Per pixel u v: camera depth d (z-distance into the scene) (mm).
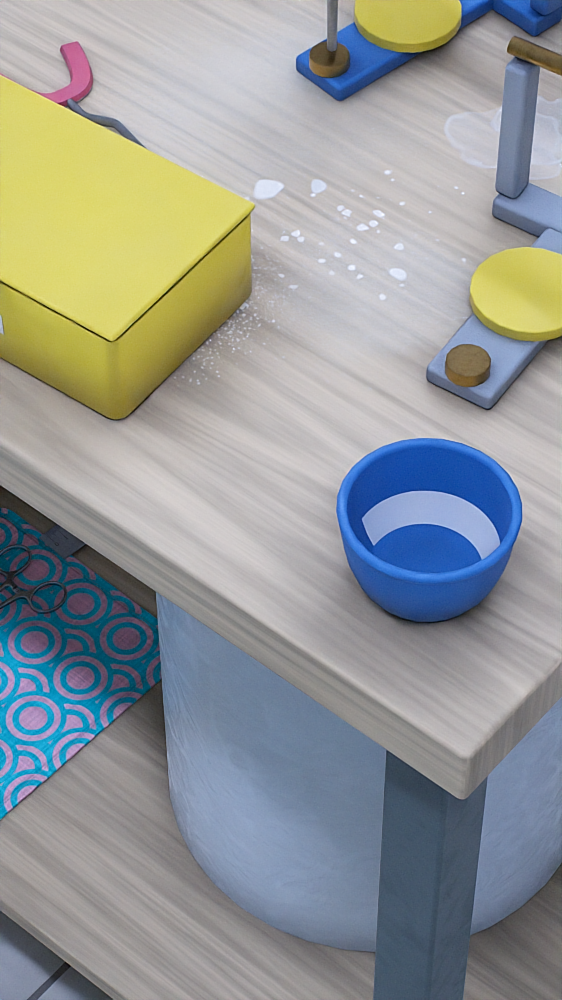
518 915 1817
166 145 1408
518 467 1253
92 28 1474
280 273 1342
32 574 2018
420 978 1395
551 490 1243
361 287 1335
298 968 1790
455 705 1159
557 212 1351
